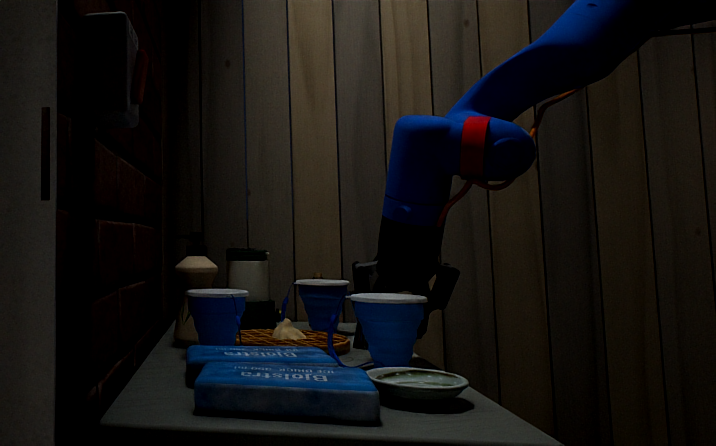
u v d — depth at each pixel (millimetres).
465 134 747
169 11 1479
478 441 505
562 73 761
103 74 587
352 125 1382
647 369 1239
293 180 1394
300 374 599
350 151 1378
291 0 1430
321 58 1407
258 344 881
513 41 1337
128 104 589
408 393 599
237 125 1426
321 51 1408
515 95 822
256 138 1416
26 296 498
